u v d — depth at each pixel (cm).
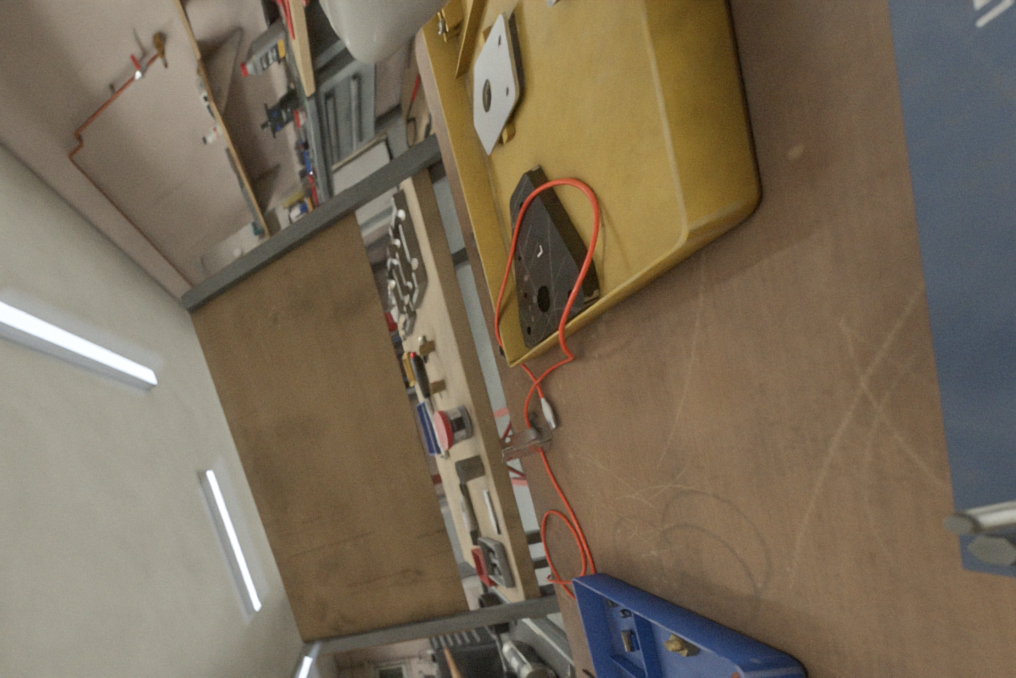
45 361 166.8
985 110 10.3
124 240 261.3
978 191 10.8
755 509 21.2
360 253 64.7
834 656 19.5
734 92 16.1
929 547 14.8
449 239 274.1
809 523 18.7
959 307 11.7
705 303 20.5
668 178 20.1
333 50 140.0
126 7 150.5
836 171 14.2
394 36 14.8
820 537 18.5
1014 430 11.4
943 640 15.2
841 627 18.7
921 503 14.7
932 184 11.5
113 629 158.8
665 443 26.1
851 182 13.9
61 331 170.8
